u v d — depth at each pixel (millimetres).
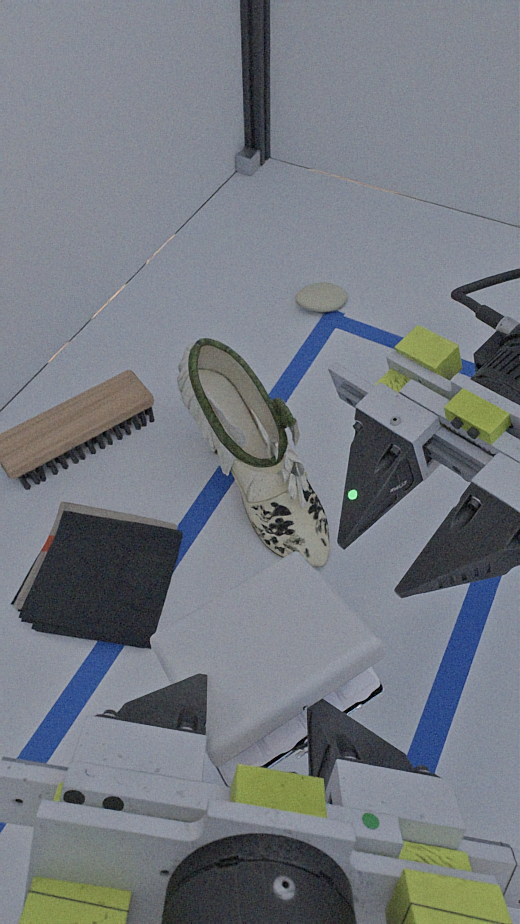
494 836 505
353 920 189
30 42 605
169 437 731
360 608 611
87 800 204
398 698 564
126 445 725
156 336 823
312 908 178
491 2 760
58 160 689
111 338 822
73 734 553
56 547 641
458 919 187
